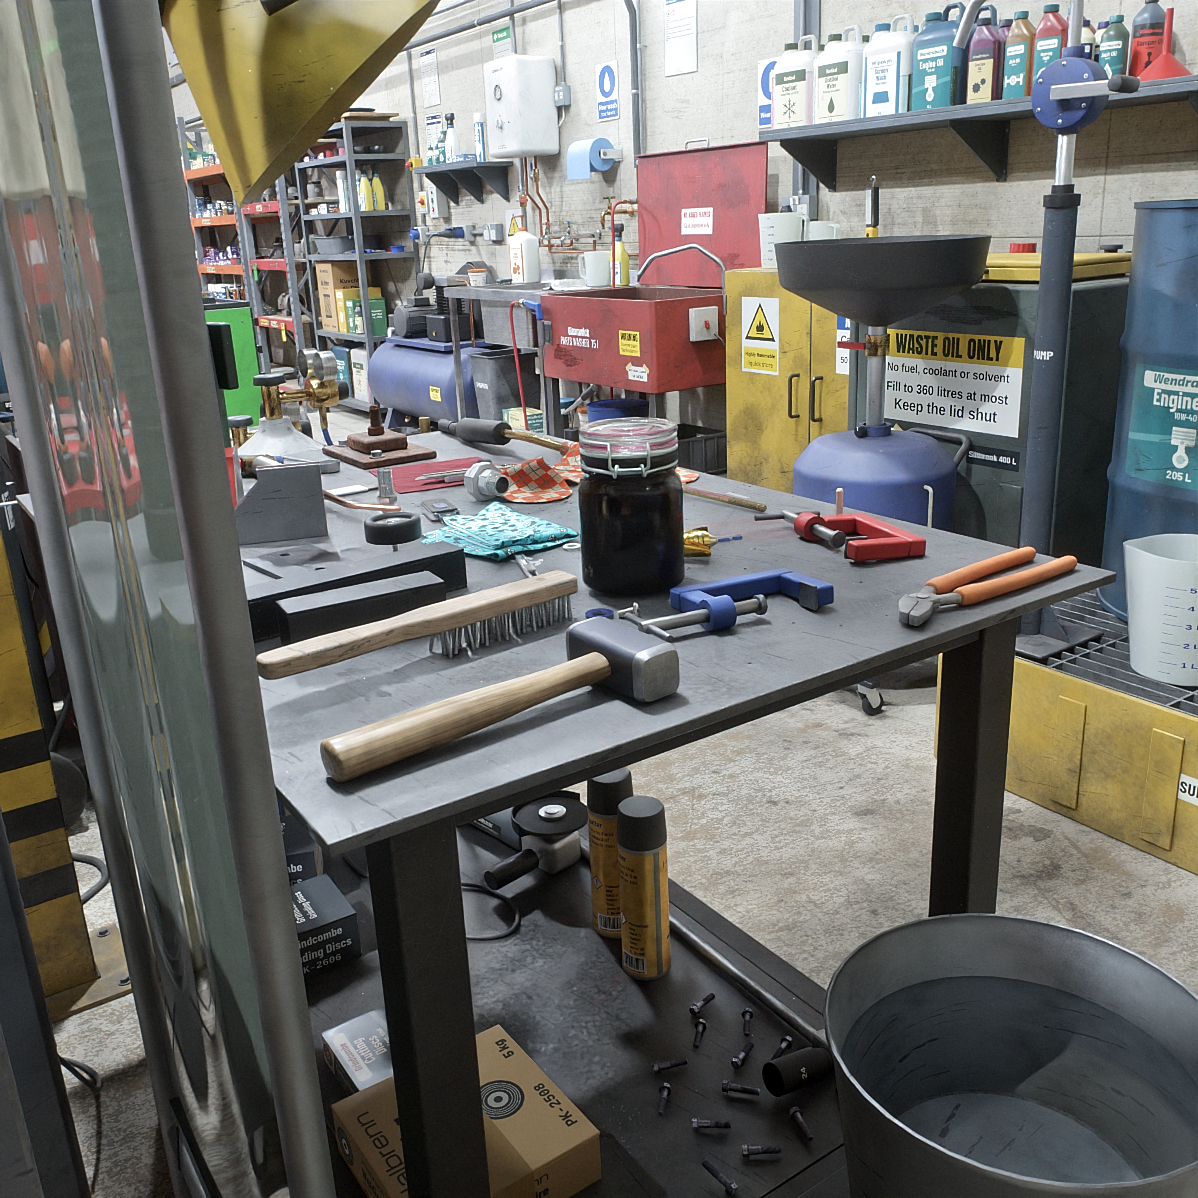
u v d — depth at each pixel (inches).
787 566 44.33
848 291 99.32
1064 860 84.54
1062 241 85.60
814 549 46.38
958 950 36.71
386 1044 52.68
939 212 149.05
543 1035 55.09
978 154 136.73
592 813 60.46
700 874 84.93
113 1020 72.02
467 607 36.49
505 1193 43.60
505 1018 56.39
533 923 63.91
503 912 65.05
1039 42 122.44
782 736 106.54
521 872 66.67
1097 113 82.93
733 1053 53.33
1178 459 91.02
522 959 60.83
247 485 63.09
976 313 110.26
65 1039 70.50
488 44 231.12
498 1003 57.49
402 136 271.08
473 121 242.40
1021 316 106.21
